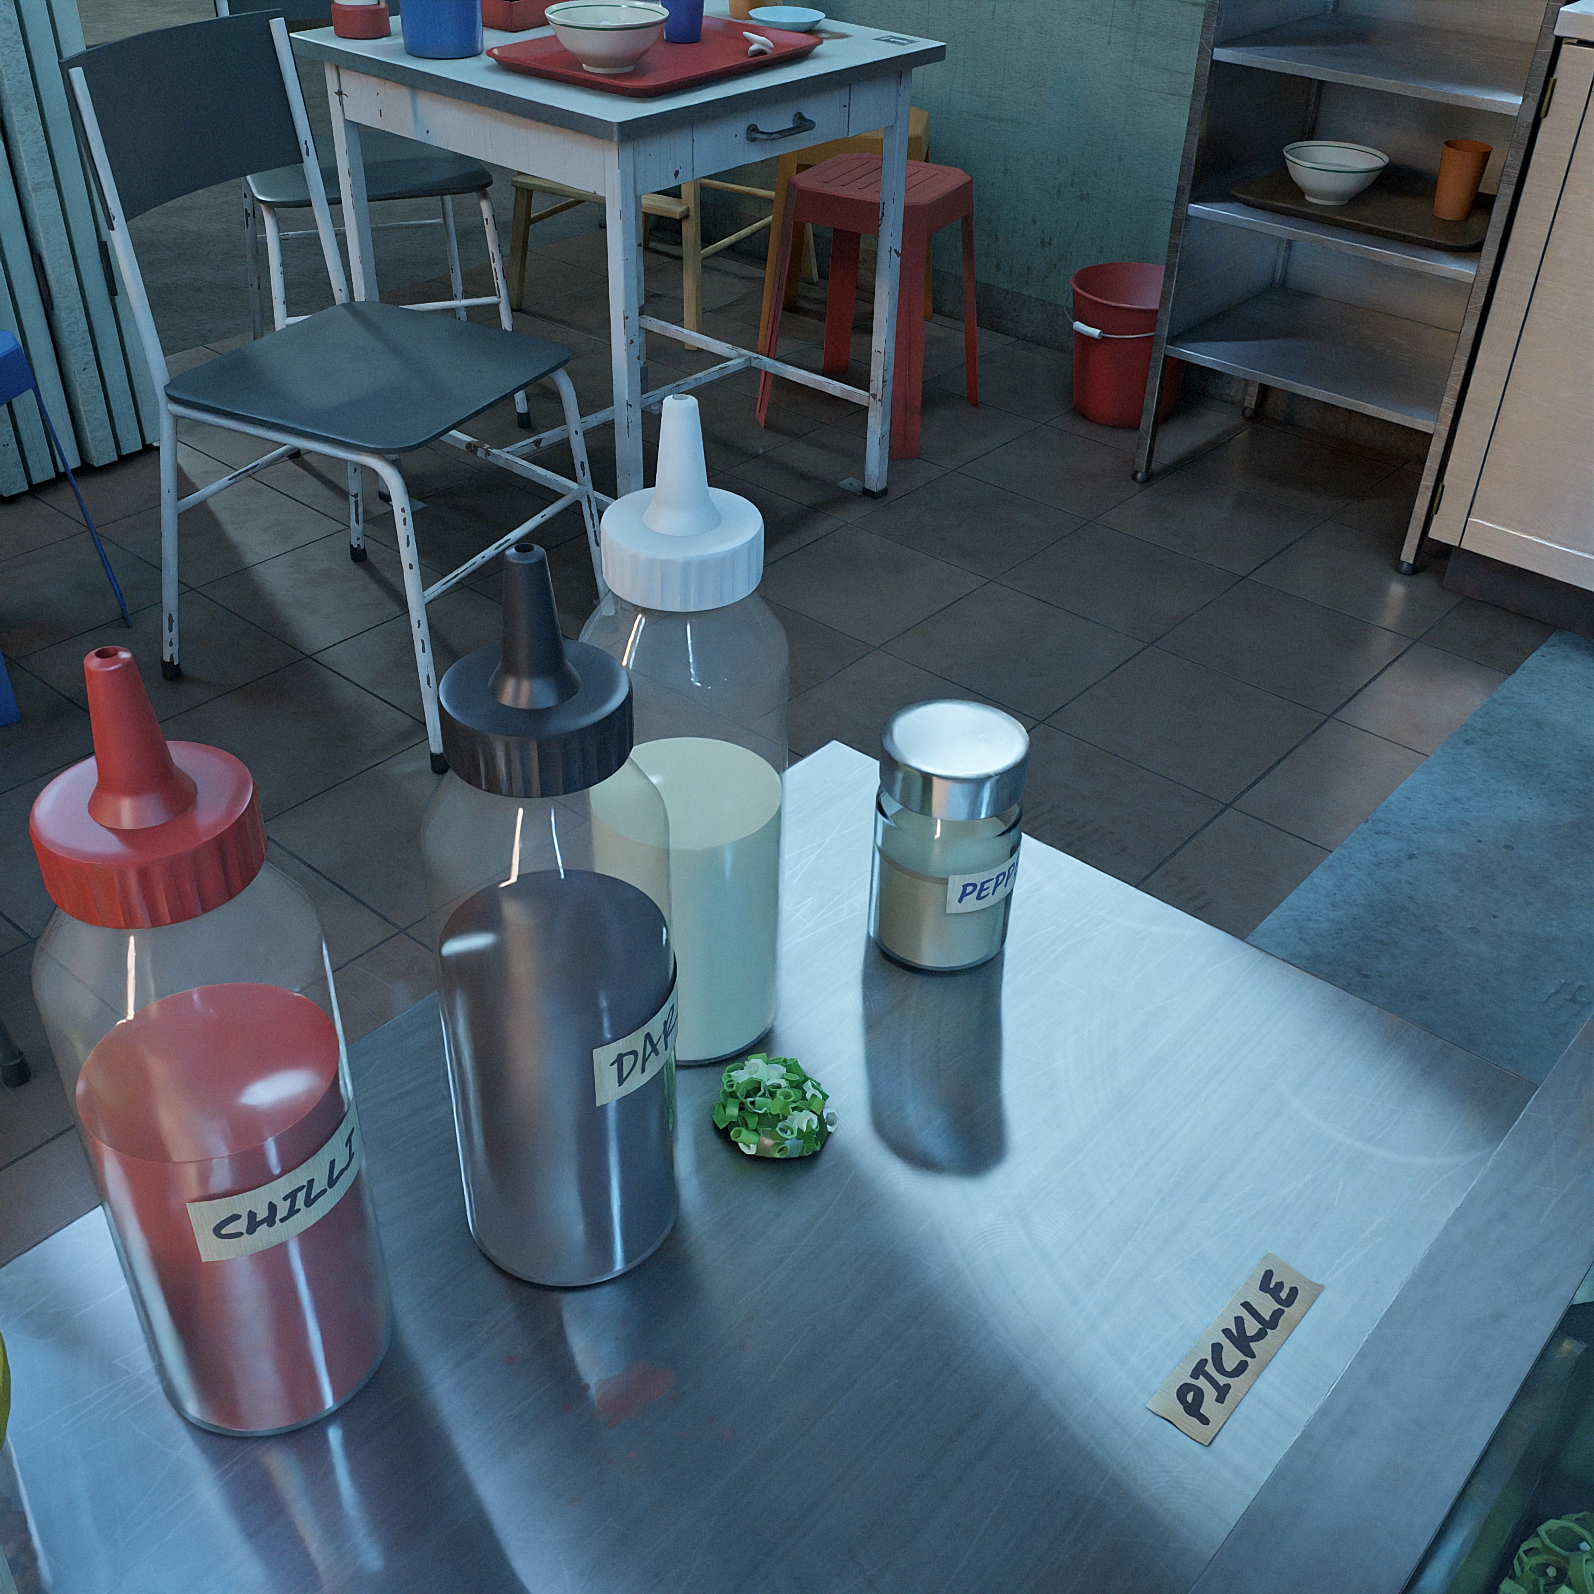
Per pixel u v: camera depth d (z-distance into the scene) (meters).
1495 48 2.659
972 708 0.557
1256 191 2.792
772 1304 0.461
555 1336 0.451
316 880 2.034
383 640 2.505
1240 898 2.056
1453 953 1.982
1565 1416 0.466
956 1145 0.511
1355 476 3.085
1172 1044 0.550
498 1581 0.395
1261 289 3.118
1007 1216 0.489
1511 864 2.128
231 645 2.481
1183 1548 0.406
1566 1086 0.432
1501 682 2.495
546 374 2.221
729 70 2.281
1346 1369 0.360
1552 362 2.410
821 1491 0.416
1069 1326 0.458
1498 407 2.484
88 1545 0.399
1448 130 2.838
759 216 3.954
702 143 2.281
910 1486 0.418
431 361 2.227
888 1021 0.555
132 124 2.061
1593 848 2.161
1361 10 2.847
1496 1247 0.388
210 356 3.410
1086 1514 0.413
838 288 3.307
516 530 2.271
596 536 2.445
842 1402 0.437
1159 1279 0.472
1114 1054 0.545
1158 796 2.229
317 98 5.166
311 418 2.060
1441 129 2.845
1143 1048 0.548
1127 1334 0.457
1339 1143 0.516
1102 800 2.218
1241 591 2.707
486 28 2.523
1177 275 2.814
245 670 2.424
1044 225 3.456
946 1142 0.512
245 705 2.348
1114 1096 0.530
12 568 2.655
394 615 2.567
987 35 3.354
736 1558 0.401
